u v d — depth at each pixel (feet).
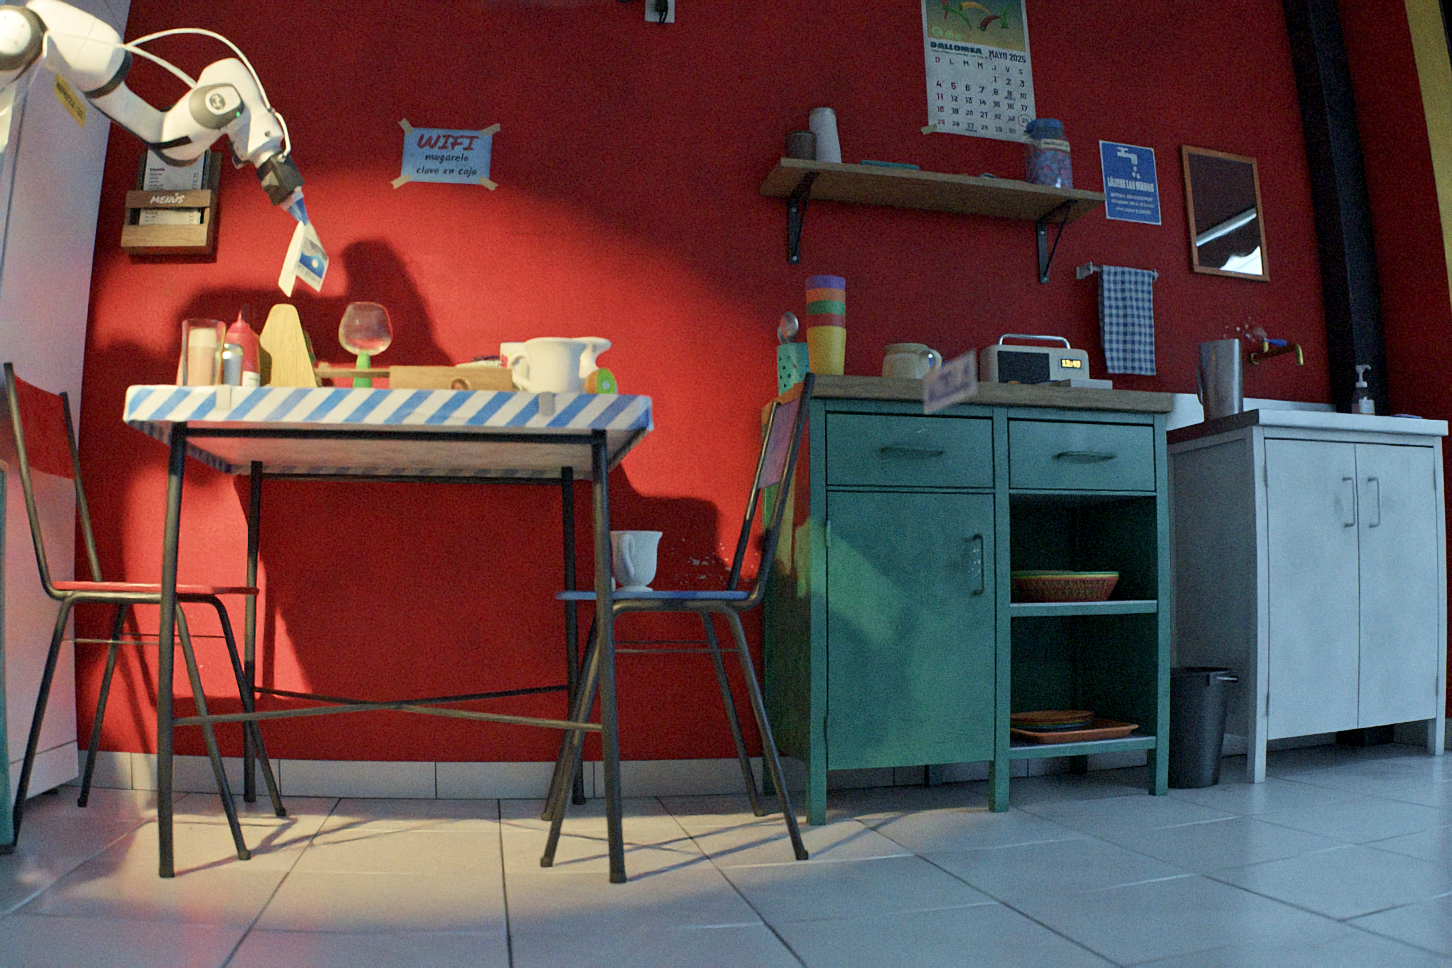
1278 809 6.812
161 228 7.562
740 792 8.348
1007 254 9.134
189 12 7.912
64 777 6.917
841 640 7.250
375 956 4.251
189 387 5.232
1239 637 8.210
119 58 5.424
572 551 7.928
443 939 4.550
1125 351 9.055
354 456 7.295
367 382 5.984
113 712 7.458
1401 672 8.194
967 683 7.400
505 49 8.412
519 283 8.307
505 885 5.560
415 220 8.181
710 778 8.311
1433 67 8.818
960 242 9.054
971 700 7.398
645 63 8.631
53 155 6.518
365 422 5.399
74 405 7.280
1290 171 9.862
